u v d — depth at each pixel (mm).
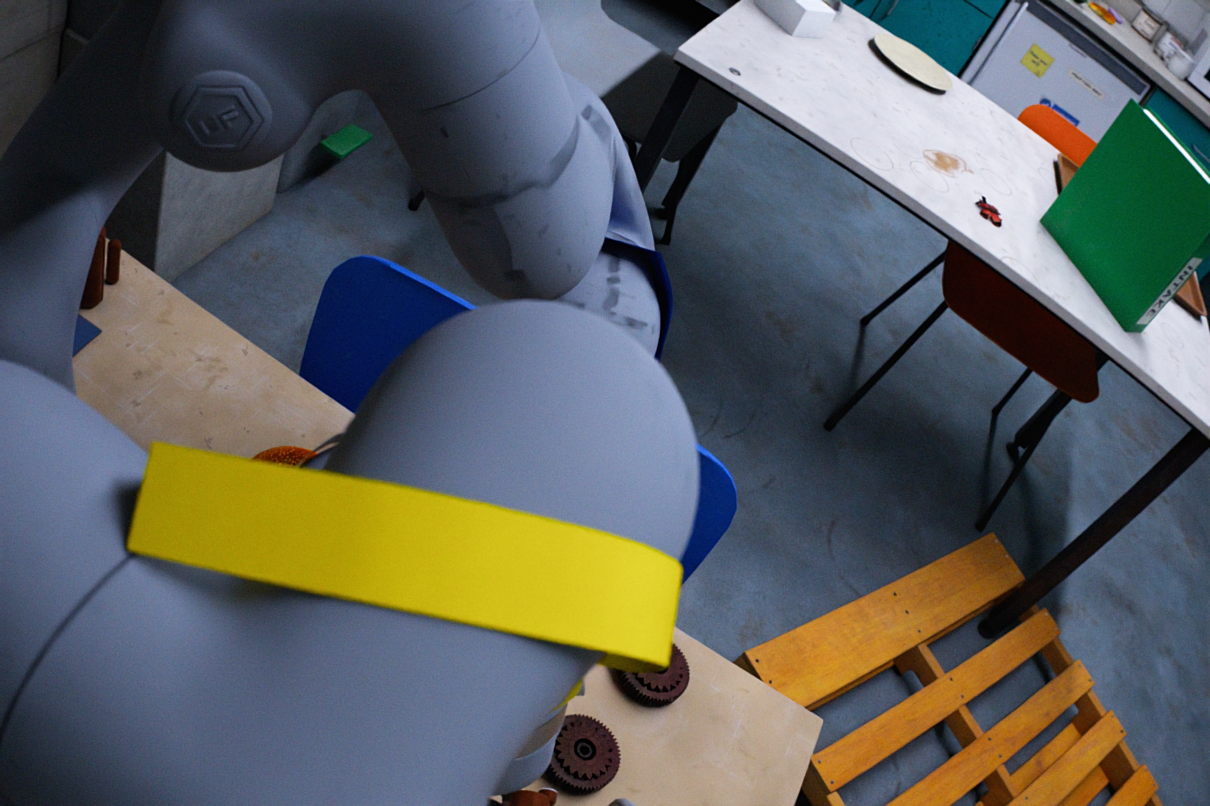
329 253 2019
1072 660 1945
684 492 201
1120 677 2116
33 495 167
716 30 1671
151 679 157
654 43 3265
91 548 166
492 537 173
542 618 173
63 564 162
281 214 2041
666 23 3423
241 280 1879
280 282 1915
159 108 350
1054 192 1858
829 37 1886
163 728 154
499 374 190
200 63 339
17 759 154
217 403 787
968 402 2578
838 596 1942
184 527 170
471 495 176
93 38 458
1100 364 2251
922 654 1797
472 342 197
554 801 632
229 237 1928
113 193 519
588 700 745
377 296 902
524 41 375
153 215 1632
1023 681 1984
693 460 208
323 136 2074
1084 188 1614
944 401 2533
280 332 1834
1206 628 2392
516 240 433
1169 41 2937
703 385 2195
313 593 167
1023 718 1763
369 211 2151
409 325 910
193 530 170
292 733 157
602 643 177
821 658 1679
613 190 523
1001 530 2283
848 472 2196
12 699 153
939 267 3008
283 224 2023
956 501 2284
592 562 179
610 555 181
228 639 164
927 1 2905
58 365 463
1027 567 2234
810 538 2017
